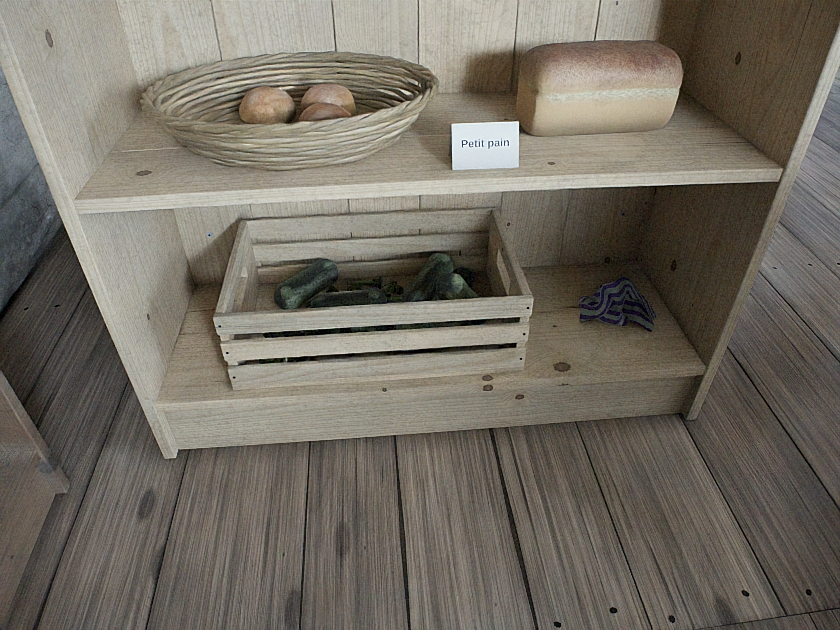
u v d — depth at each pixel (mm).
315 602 875
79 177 772
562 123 862
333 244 1189
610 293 1116
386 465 1068
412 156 839
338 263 1223
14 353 1298
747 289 942
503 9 967
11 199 1462
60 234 1750
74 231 774
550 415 1122
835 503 994
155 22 931
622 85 829
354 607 869
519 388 1044
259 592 886
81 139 782
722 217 974
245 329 935
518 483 1035
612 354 1080
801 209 1786
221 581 898
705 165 818
